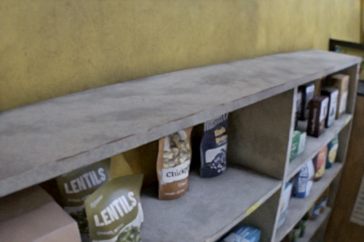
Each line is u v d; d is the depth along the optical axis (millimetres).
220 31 912
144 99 559
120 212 505
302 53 1269
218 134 852
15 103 534
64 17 563
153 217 708
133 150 780
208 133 830
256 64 929
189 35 823
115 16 647
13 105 532
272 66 901
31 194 486
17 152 347
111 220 487
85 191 583
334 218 1612
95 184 599
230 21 935
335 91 1197
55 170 330
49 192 630
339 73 1396
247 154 921
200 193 804
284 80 711
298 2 1262
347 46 1577
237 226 1024
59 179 548
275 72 807
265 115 840
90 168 609
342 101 1320
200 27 846
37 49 540
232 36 959
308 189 1221
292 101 767
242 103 568
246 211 725
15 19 490
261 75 763
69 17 571
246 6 979
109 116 472
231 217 700
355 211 1490
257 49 1083
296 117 1233
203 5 833
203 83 674
